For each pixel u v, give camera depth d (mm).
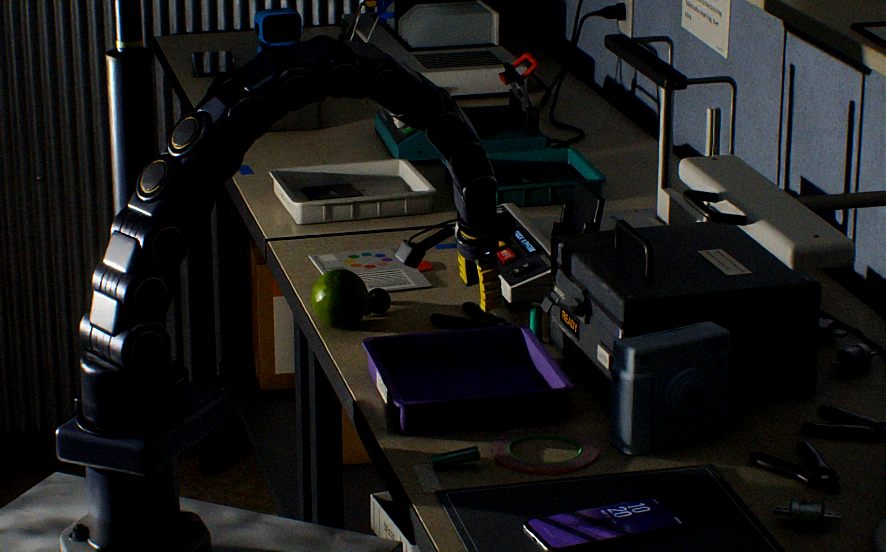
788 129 3032
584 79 3940
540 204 3177
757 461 2298
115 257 2301
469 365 2572
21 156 4300
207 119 2300
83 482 2647
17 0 4206
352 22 4106
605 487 2248
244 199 3219
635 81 3661
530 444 2361
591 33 3877
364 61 2342
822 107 2912
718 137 2804
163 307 2308
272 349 4275
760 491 2244
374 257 2952
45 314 4416
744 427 2402
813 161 2956
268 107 2301
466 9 4011
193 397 2412
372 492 3848
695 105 3388
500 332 2584
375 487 3868
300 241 3028
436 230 3073
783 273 2470
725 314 2420
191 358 4518
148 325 2290
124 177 2360
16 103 4265
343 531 2515
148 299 2289
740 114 3205
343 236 3049
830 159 2900
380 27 4065
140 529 2350
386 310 2763
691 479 2266
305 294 2821
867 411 2444
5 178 4307
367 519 3744
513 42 4175
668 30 3481
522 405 2401
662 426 2339
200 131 2289
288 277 2885
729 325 2427
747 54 3159
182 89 3845
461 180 2503
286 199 3153
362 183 3277
